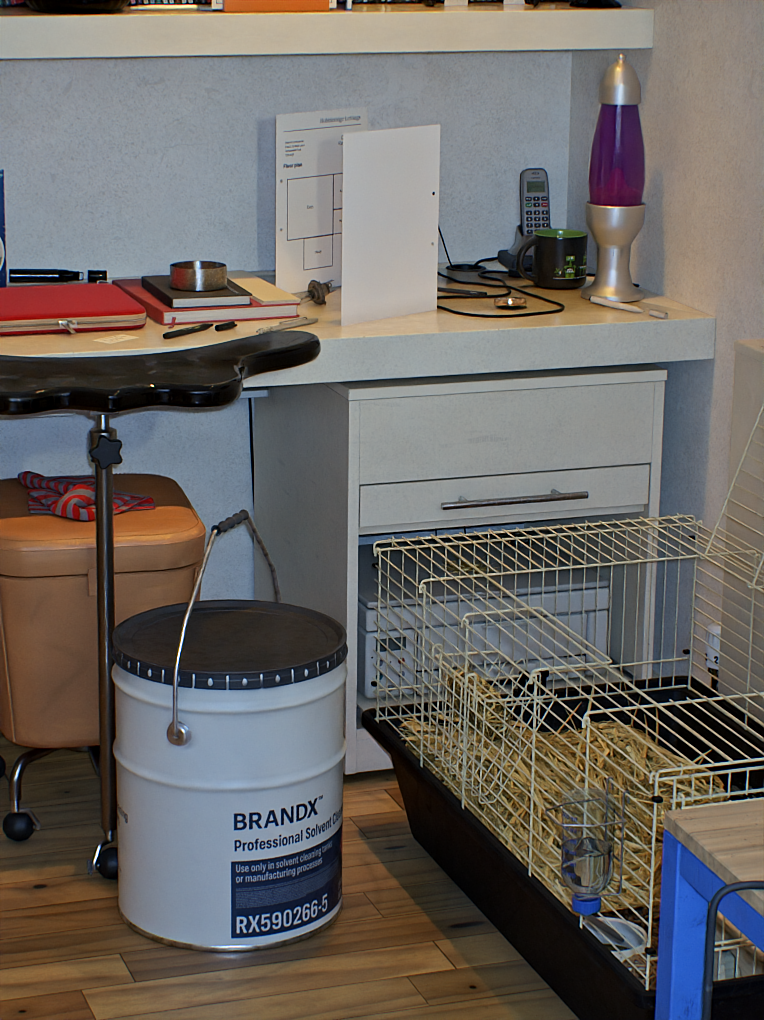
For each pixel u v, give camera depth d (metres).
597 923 2.917
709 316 3.930
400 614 3.975
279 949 3.374
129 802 3.384
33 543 3.538
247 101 4.214
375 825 3.803
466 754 3.373
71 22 3.747
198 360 3.440
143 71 4.142
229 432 4.357
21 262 4.156
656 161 4.093
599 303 4.010
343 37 3.893
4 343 3.652
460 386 3.862
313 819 3.371
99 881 3.586
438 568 4.145
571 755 3.718
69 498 3.626
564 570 4.143
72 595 3.572
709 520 4.006
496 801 3.553
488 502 3.891
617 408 3.967
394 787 3.957
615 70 3.967
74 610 3.581
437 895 3.553
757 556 3.695
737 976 3.183
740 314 3.849
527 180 4.348
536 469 3.947
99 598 3.488
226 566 4.420
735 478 3.597
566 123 4.417
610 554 4.195
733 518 3.576
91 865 3.570
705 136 3.917
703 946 2.081
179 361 3.433
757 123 3.750
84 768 4.021
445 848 3.580
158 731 3.307
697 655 4.086
